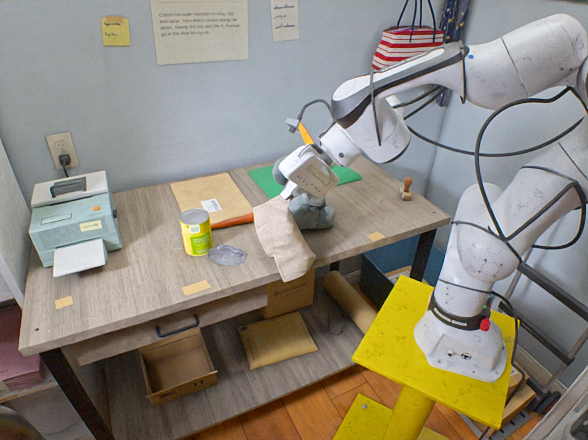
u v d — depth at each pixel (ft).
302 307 5.743
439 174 6.321
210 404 4.398
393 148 2.300
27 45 3.082
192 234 3.086
